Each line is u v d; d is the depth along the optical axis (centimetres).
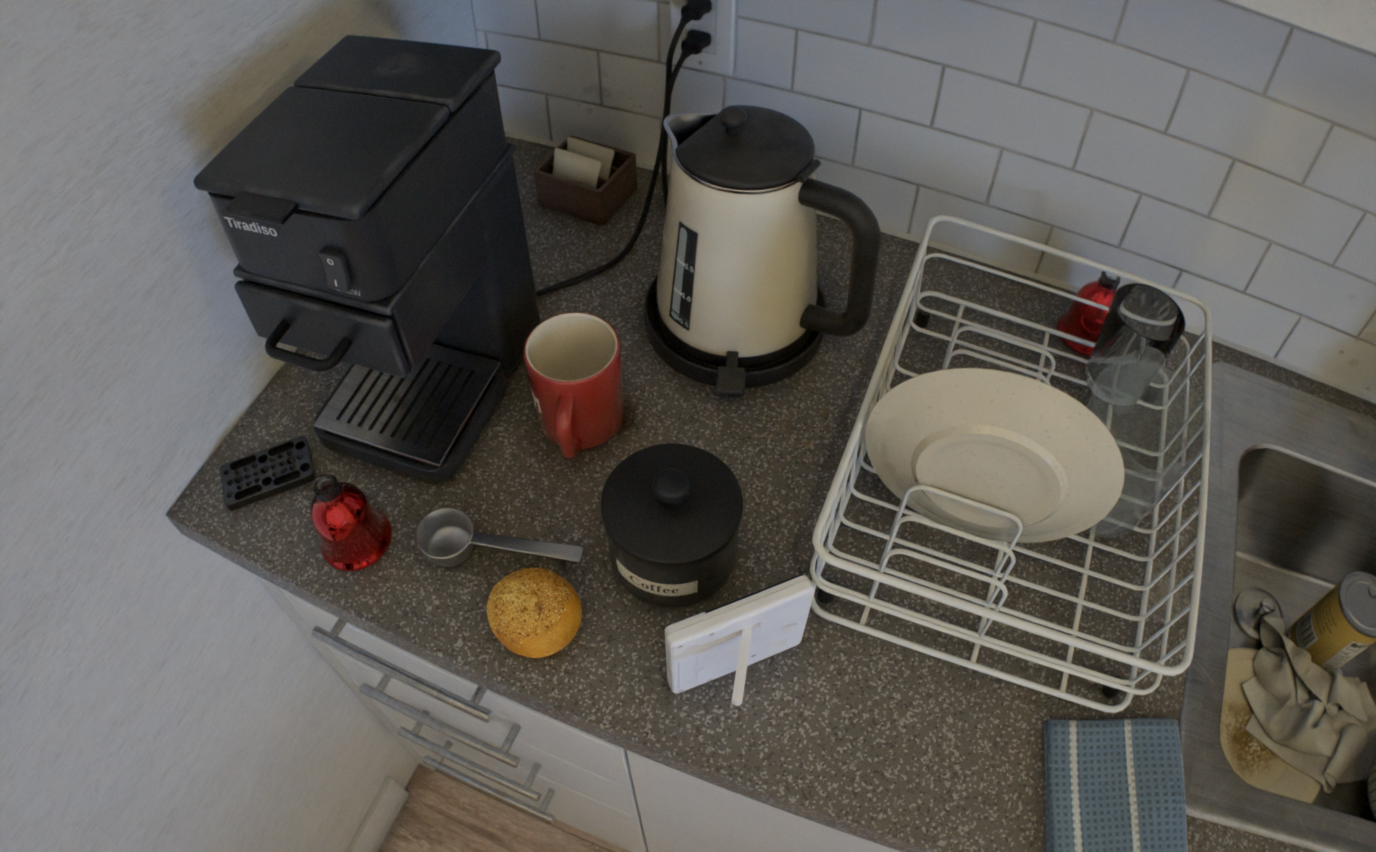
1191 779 61.3
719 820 90.9
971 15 75.7
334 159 56.6
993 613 58.4
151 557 76.2
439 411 79.6
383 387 81.3
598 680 68.1
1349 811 73.5
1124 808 59.6
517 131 109.8
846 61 85.0
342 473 79.6
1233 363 88.1
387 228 57.4
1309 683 79.5
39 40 49.2
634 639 70.2
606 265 94.9
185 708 86.0
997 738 64.7
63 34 50.7
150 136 61.8
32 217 53.7
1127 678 67.2
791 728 65.7
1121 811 59.5
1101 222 86.4
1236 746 78.4
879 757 64.2
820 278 94.7
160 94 61.2
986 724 65.5
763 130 73.6
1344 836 57.1
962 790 62.4
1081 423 57.8
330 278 58.5
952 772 63.3
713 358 84.3
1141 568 73.4
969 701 66.7
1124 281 90.4
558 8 93.0
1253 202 76.2
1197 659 67.4
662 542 66.0
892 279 94.7
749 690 67.6
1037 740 64.5
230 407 81.9
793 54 86.8
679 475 66.5
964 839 60.1
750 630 62.2
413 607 71.7
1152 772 61.1
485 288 76.3
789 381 86.1
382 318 61.3
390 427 78.5
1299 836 57.4
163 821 85.6
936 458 64.7
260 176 55.8
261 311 65.1
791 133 73.7
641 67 95.3
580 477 79.5
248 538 75.3
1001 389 58.6
